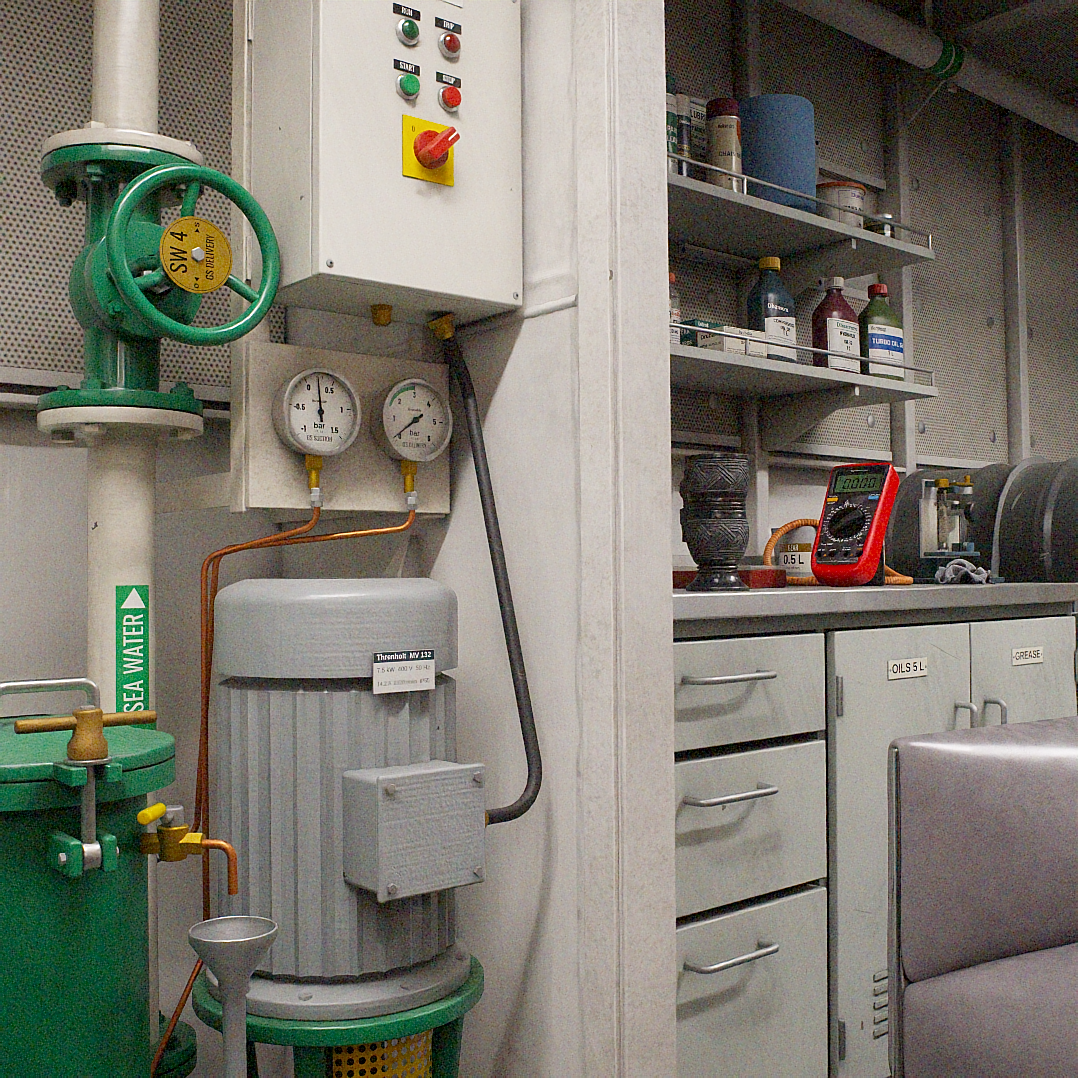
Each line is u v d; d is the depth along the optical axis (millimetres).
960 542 2624
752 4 2557
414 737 1257
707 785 1633
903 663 1929
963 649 2047
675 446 2468
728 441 2523
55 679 1079
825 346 2452
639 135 1330
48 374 1642
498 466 1464
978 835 1448
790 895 1753
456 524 1530
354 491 1440
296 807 1210
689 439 2448
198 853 1086
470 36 1374
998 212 3257
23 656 1642
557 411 1380
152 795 1378
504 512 1454
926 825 1448
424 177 1325
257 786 1232
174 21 1772
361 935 1215
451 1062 1305
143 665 1367
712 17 2534
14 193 1620
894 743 1472
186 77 1782
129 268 1187
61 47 1664
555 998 1372
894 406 2901
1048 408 3400
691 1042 1602
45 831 1010
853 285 2872
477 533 1496
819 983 1777
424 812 1186
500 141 1398
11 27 1621
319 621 1210
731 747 1930
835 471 2098
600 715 1307
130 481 1363
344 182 1263
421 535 1591
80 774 959
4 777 977
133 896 1078
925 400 3001
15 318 1618
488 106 1388
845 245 2369
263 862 1227
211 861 1808
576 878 1346
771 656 1725
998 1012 1346
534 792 1321
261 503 1362
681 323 2252
